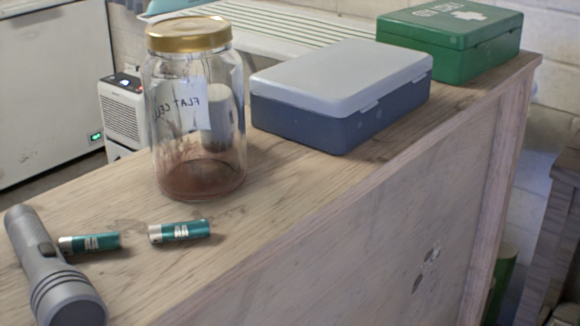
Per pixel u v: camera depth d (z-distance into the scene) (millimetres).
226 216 468
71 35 2373
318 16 1604
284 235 447
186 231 430
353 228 655
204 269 405
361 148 581
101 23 2476
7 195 2352
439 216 881
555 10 1222
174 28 446
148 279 394
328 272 641
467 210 993
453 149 837
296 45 1334
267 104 595
